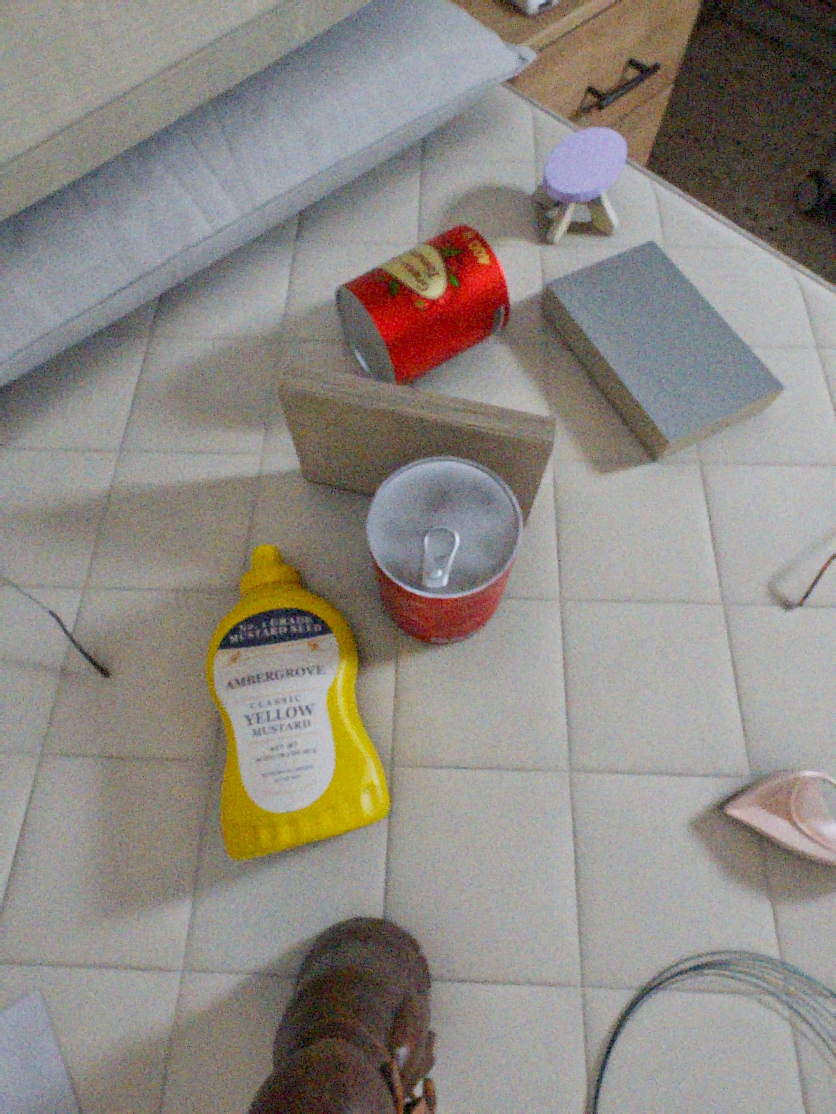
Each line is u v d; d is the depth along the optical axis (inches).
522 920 14.00
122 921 14.09
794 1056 12.98
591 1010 13.33
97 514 18.14
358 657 16.39
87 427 19.33
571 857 14.48
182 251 19.13
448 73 21.26
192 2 14.17
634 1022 13.24
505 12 30.02
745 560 17.33
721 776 15.13
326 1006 10.00
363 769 13.53
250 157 18.88
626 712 15.75
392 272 17.07
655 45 36.59
